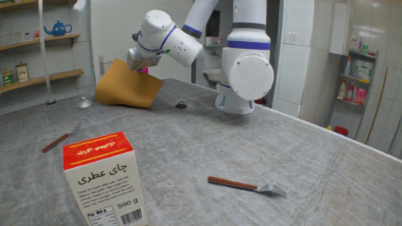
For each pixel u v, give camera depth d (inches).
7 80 37.16
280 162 20.57
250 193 16.28
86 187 9.02
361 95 76.36
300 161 20.61
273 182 17.53
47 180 15.61
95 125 27.78
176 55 25.36
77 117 30.30
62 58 51.47
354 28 73.02
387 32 59.70
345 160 20.21
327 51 55.47
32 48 43.58
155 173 18.58
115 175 9.95
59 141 22.19
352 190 15.27
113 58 57.45
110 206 10.34
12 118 28.55
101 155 9.50
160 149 22.68
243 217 13.80
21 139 21.98
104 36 53.09
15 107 44.63
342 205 13.73
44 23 43.52
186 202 15.27
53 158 19.08
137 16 57.40
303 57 43.79
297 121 31.42
